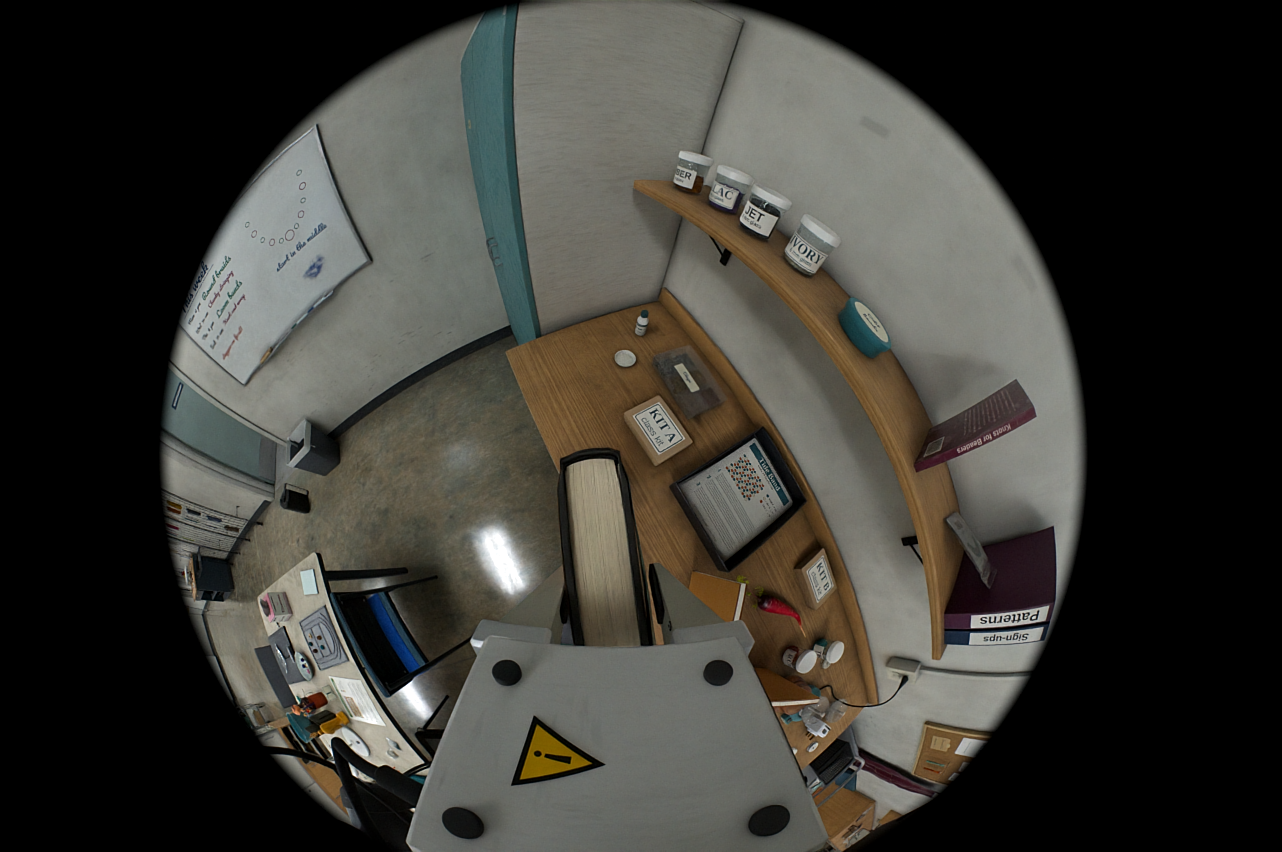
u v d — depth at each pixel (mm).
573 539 101
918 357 237
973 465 175
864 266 249
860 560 497
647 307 811
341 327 800
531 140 220
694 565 578
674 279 720
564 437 637
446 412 1517
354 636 418
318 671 319
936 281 141
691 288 681
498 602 1223
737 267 503
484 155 329
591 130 237
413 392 1529
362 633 464
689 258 615
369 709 349
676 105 200
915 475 203
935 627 149
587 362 712
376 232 559
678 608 83
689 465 653
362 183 295
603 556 99
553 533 1386
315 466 1069
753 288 501
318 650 364
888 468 371
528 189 320
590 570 97
